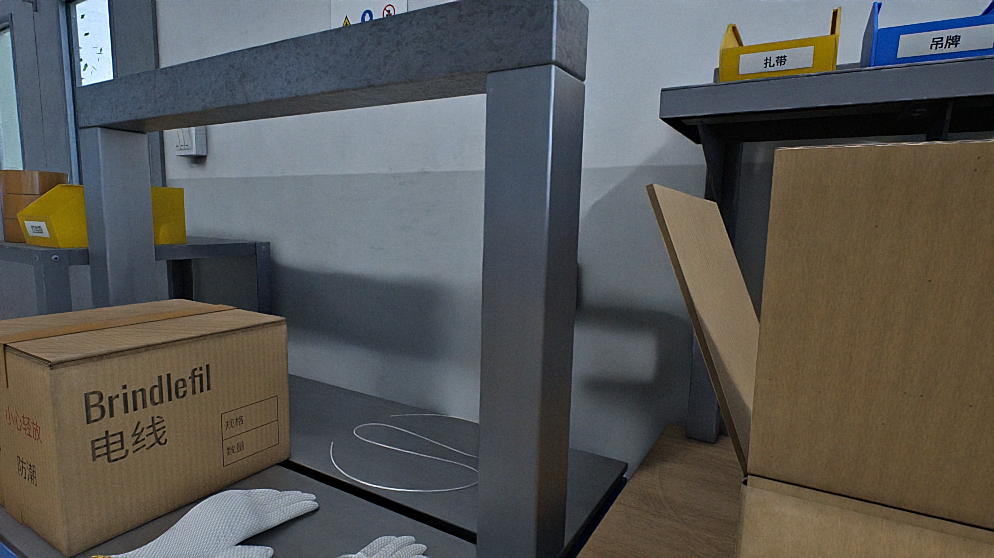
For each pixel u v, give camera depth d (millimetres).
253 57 654
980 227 153
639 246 839
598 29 837
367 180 1123
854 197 164
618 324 870
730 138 694
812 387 195
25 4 1877
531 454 505
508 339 505
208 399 663
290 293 1291
